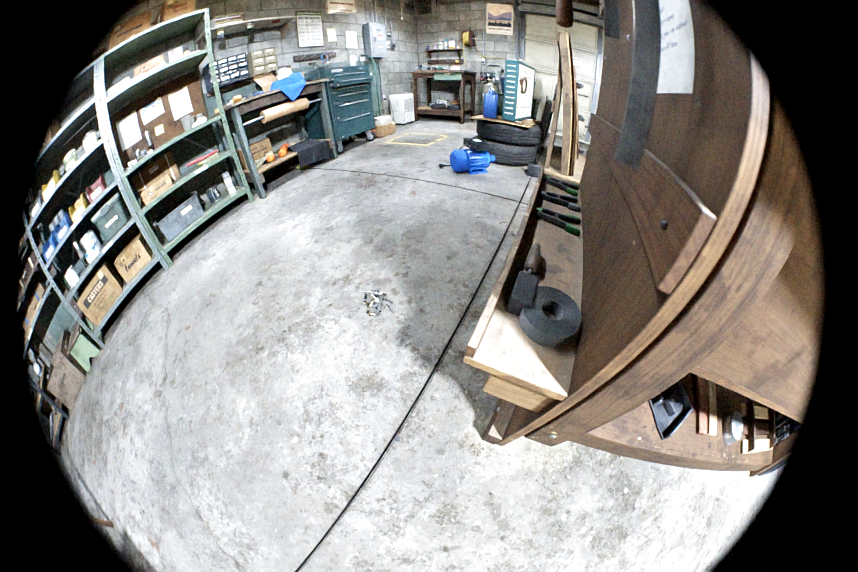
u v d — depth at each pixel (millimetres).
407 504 450
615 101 282
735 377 129
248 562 251
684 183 94
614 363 172
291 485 463
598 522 329
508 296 353
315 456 530
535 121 1792
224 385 655
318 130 2191
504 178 1684
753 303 77
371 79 2081
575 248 429
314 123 2143
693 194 81
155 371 645
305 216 1408
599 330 226
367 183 1687
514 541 353
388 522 415
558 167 1788
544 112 1831
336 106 1975
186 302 941
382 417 616
